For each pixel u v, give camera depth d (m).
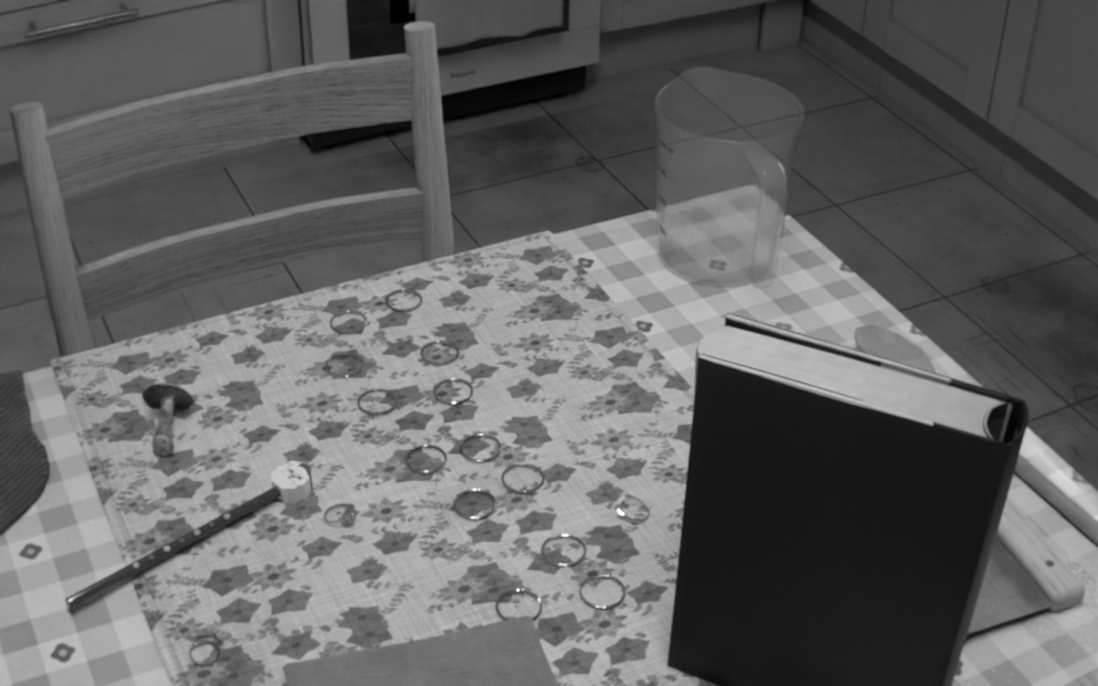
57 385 1.134
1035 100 2.643
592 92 3.147
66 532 1.006
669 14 3.081
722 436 0.797
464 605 0.960
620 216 2.758
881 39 2.999
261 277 2.585
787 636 0.858
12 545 0.994
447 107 2.981
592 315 1.214
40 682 0.899
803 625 0.848
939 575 0.786
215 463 1.063
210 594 0.961
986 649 0.935
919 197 2.836
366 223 1.394
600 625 0.948
